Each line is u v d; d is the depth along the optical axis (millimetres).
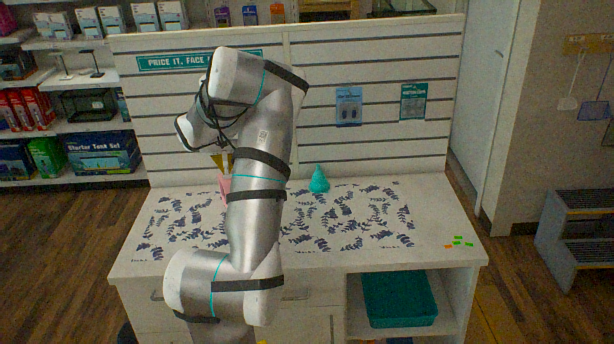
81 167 3290
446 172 3363
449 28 1434
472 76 3074
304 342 1556
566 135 2357
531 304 2279
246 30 1425
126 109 3144
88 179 3308
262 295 755
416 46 1464
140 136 1640
